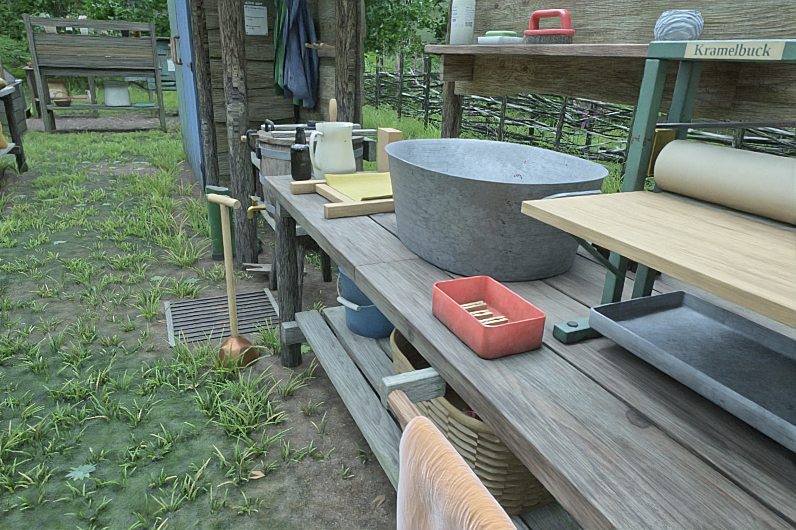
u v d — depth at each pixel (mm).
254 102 3836
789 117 958
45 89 7271
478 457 1092
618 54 1109
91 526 1351
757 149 3741
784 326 915
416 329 862
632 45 1076
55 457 1572
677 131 780
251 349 2085
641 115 754
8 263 2923
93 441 1642
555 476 580
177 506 1419
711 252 534
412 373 812
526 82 1590
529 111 5984
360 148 2303
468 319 793
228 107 2649
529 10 1540
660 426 652
